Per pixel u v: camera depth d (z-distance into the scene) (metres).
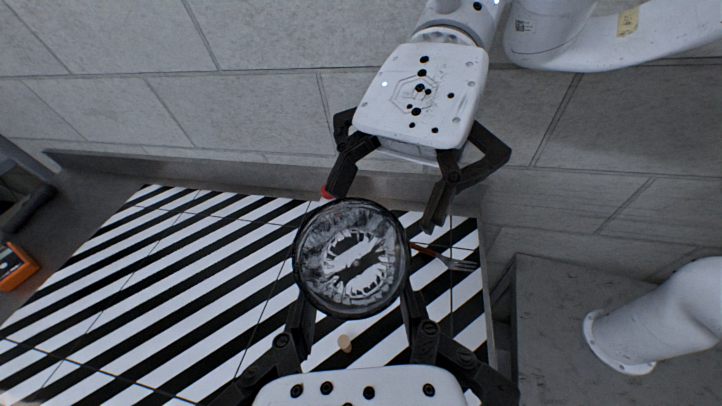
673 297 0.398
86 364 0.483
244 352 0.464
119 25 0.479
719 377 0.511
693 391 0.503
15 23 0.527
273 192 0.723
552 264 0.694
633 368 0.528
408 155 0.254
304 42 0.429
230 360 0.458
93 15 0.476
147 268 0.607
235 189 0.750
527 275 0.683
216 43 0.464
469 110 0.200
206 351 0.472
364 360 0.433
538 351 0.574
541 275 0.679
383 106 0.227
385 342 0.447
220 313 0.515
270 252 0.594
